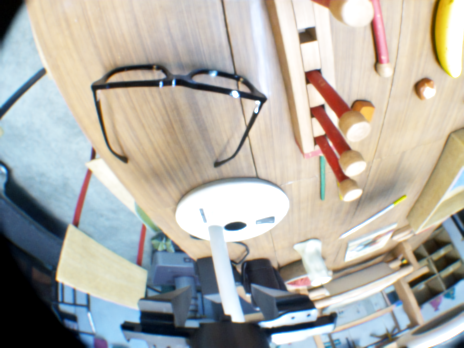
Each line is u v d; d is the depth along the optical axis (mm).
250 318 1974
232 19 199
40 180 1116
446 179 447
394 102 315
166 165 298
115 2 157
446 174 444
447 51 233
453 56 233
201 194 328
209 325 133
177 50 206
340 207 482
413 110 336
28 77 717
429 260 2390
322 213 480
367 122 159
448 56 238
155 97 233
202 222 354
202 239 437
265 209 366
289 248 576
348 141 347
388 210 573
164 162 294
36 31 139
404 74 285
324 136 276
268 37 219
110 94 215
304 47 198
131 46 190
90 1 147
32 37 614
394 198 531
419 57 271
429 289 2344
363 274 835
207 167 317
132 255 1983
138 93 224
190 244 457
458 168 401
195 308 1606
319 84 202
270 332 155
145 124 251
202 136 281
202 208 327
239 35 212
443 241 2677
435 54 272
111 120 235
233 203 338
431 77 299
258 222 382
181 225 370
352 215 528
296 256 635
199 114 260
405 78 290
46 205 1275
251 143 307
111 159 269
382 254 943
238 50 222
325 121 229
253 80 248
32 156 988
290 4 169
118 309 2391
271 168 347
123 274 600
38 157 1008
